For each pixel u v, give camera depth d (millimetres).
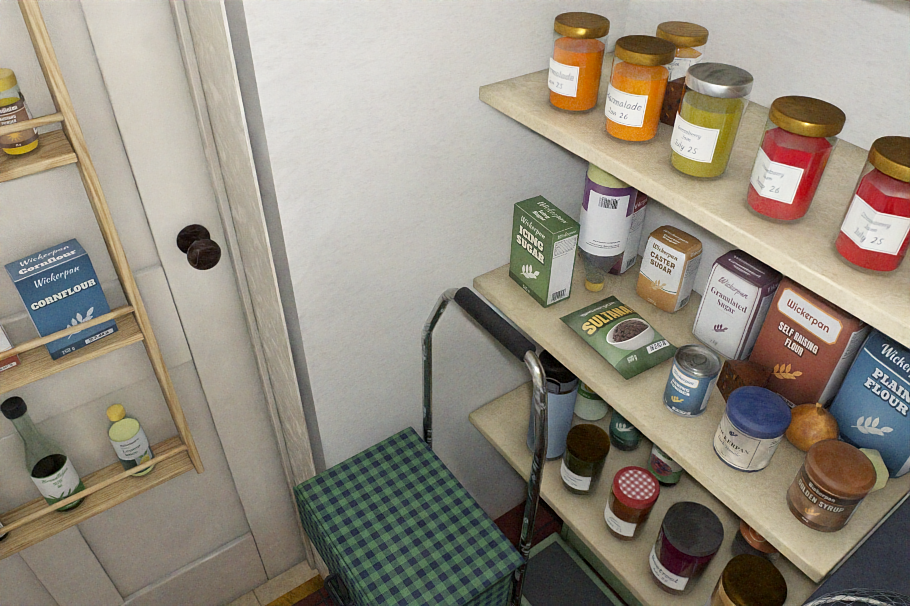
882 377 836
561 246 1074
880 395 846
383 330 1147
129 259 1010
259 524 1512
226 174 960
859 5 795
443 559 1048
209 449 1316
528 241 1115
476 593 1007
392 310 1134
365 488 1146
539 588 1418
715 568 1167
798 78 893
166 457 1134
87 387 1069
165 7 844
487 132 1045
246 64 794
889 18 773
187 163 973
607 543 1204
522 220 1110
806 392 939
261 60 776
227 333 1178
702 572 1086
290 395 1155
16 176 769
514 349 901
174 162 960
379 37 850
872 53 803
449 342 1272
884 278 640
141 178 944
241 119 804
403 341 1193
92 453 1156
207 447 1310
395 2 836
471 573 1031
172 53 879
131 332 981
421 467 1181
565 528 1496
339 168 920
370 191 973
